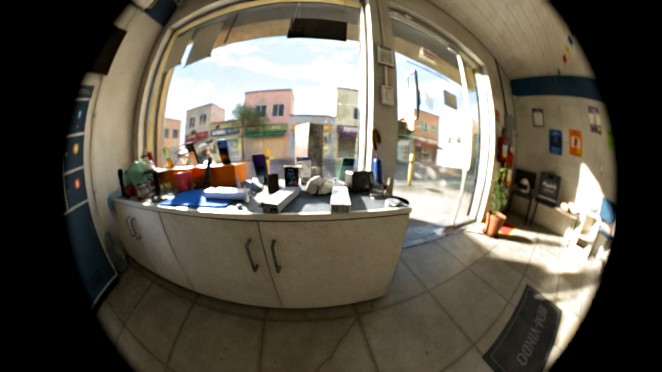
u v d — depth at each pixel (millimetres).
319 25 598
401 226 476
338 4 679
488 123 1130
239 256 384
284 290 449
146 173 247
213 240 353
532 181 995
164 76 459
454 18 621
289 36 589
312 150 1501
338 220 421
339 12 829
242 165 720
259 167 714
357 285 509
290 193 484
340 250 447
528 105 827
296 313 512
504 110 1087
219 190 446
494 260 666
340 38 654
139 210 230
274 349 301
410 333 384
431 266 816
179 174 432
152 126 526
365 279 508
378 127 802
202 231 338
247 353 239
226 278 392
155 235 277
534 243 566
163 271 307
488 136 1169
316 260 440
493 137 1106
